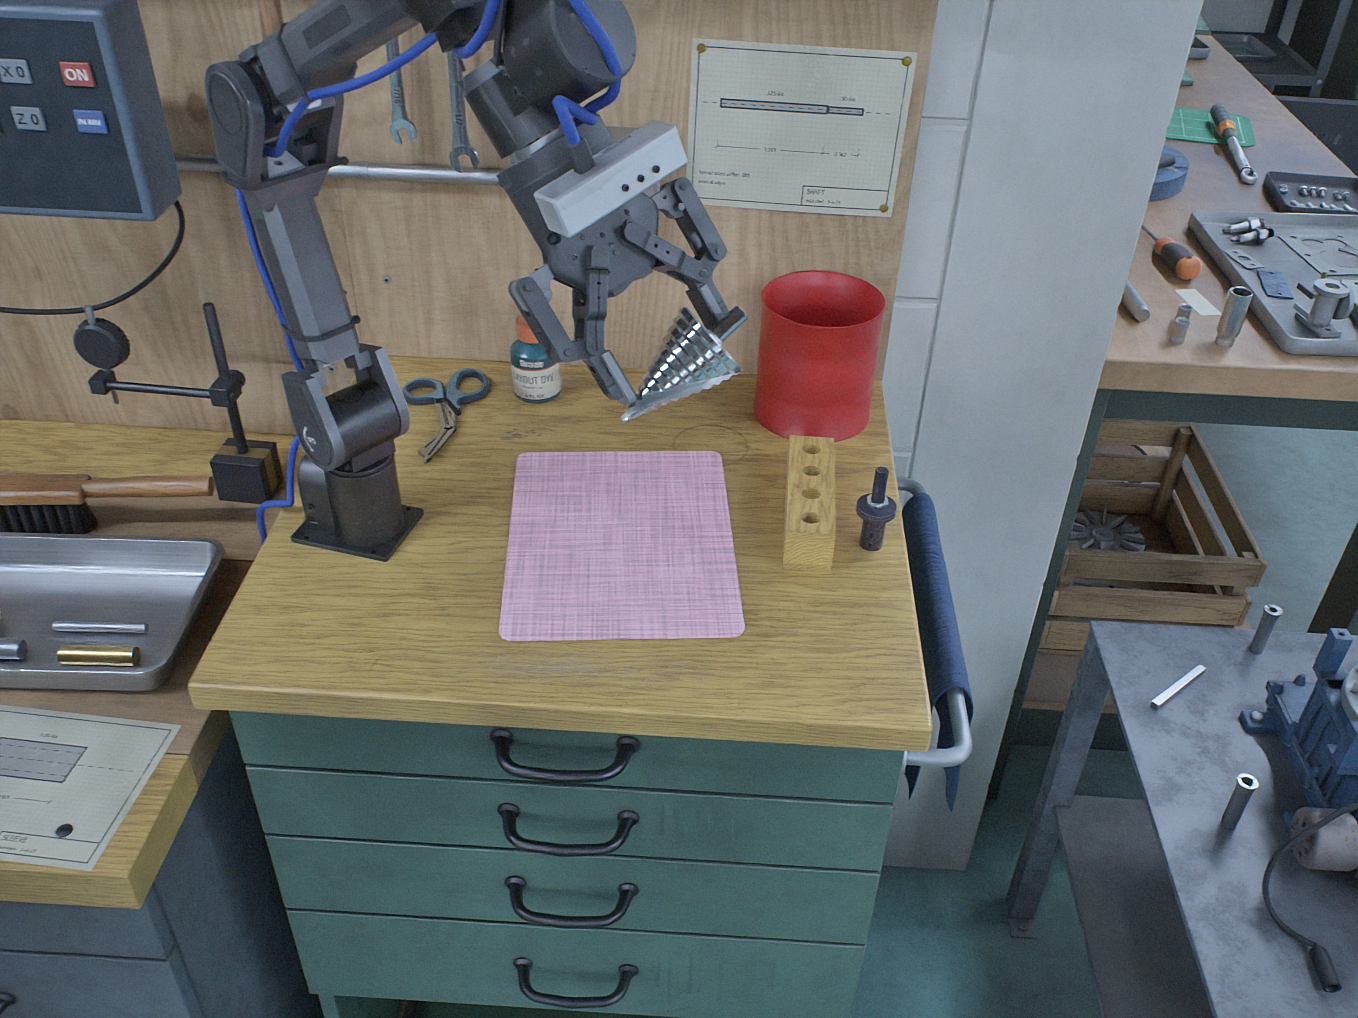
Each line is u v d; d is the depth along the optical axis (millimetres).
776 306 1314
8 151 1086
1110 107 1215
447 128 1246
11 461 1429
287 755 1073
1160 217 1856
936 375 1410
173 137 1268
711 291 799
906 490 1403
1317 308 1550
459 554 1125
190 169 1269
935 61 1197
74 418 1492
